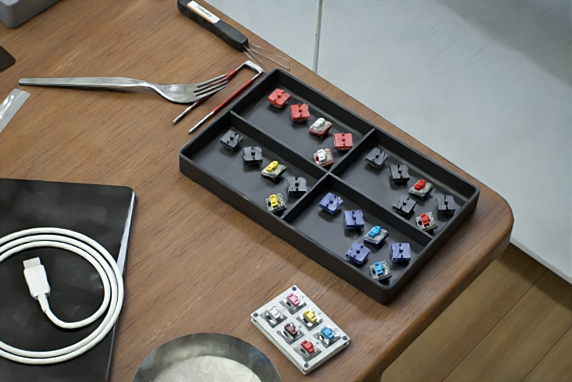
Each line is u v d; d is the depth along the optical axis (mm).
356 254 1050
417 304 1037
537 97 1912
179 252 1059
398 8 2016
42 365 978
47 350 986
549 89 1923
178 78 1178
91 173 1106
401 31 1984
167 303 1028
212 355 986
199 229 1074
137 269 1047
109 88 1167
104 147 1124
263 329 1014
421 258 1043
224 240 1068
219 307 1028
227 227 1077
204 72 1184
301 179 1095
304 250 1058
